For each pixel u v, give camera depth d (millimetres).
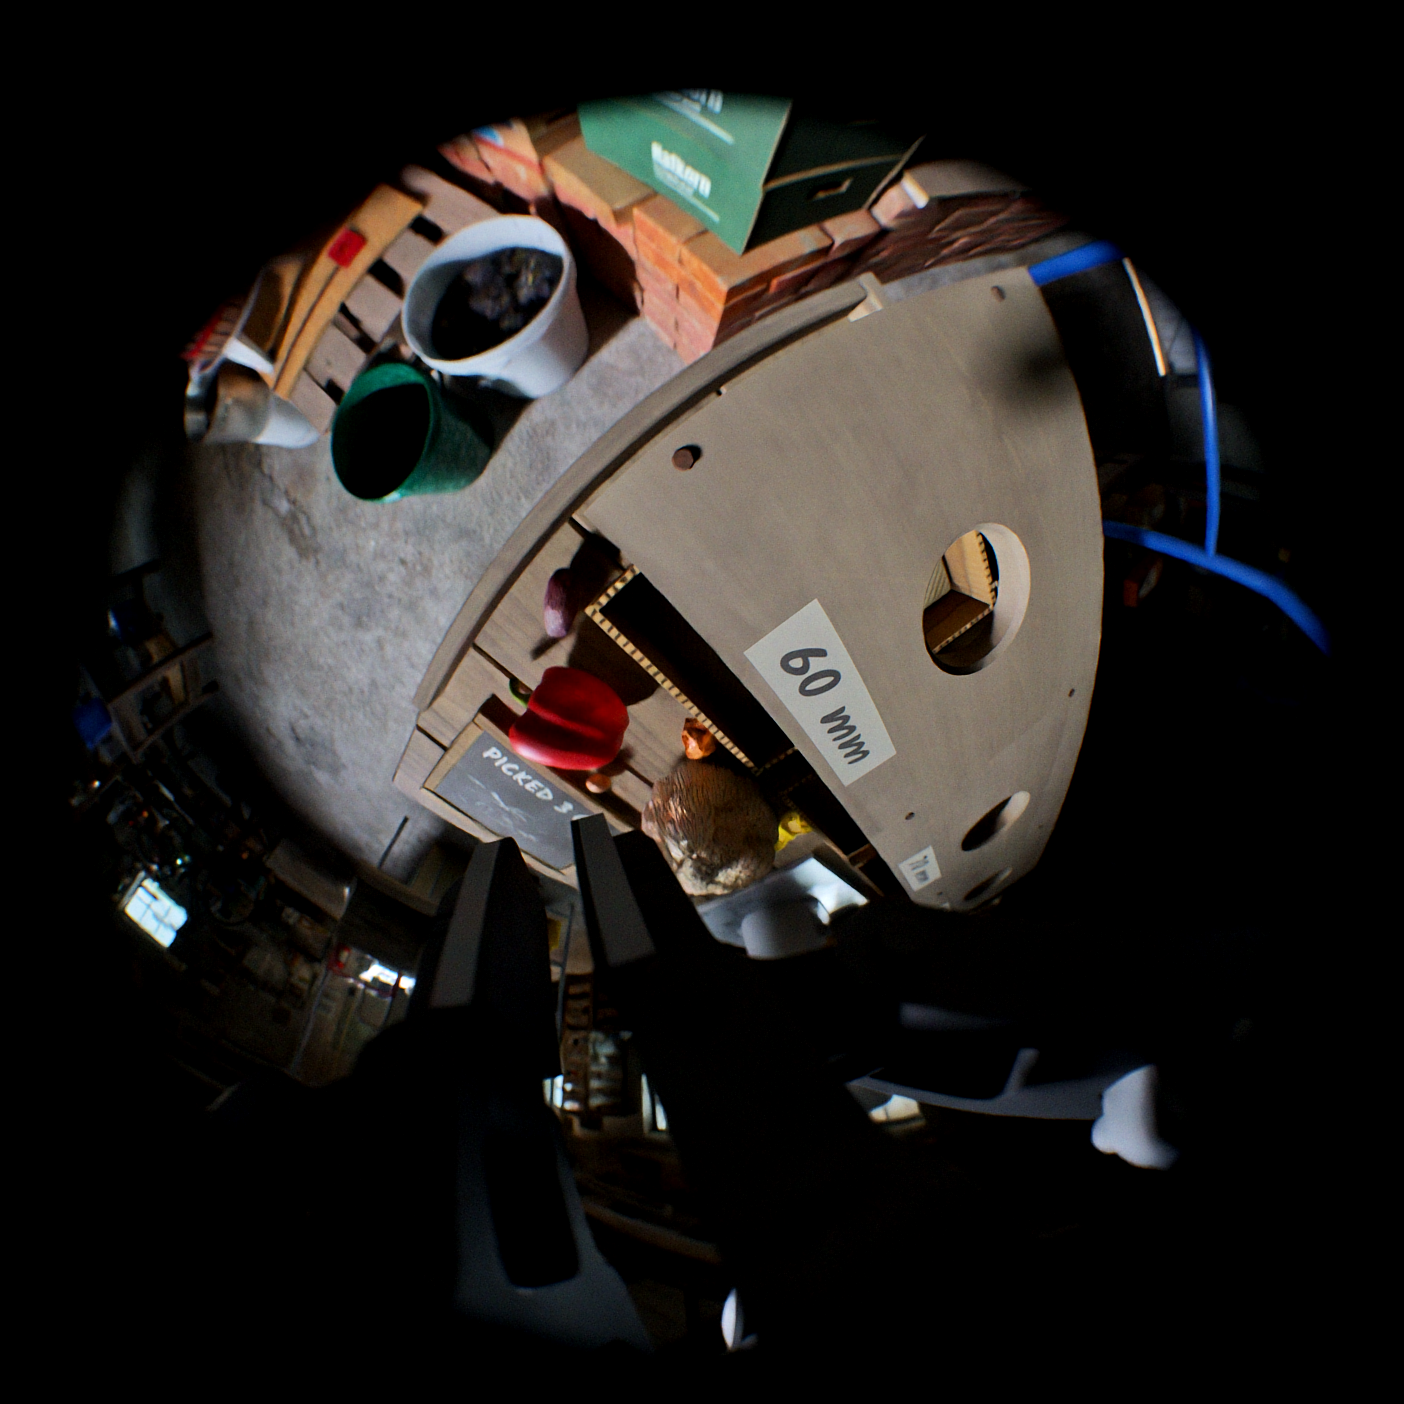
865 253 191
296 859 1904
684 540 83
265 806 1403
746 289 251
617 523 78
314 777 1267
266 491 419
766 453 69
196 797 859
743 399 59
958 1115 908
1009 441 58
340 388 259
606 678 269
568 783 325
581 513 190
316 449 432
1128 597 509
